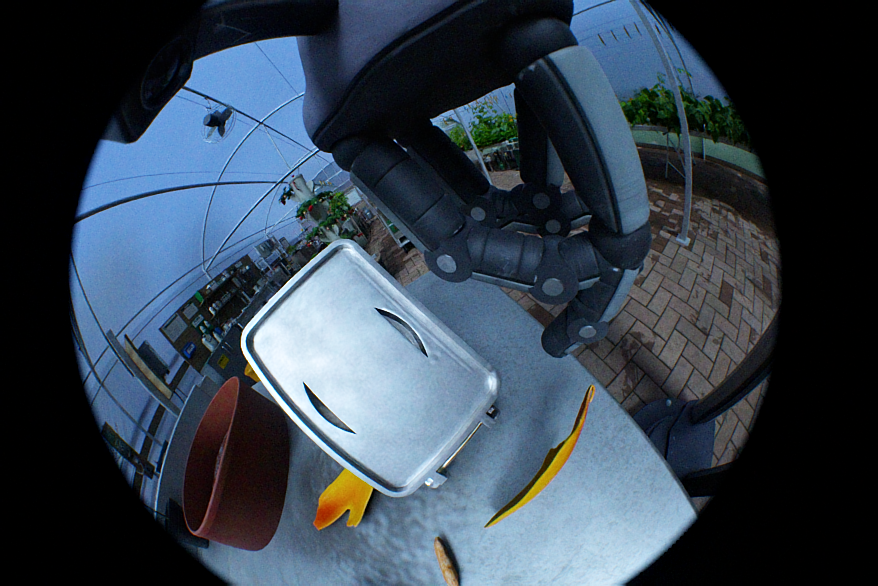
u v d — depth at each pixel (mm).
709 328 273
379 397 81
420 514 65
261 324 80
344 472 94
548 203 66
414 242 66
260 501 63
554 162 54
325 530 59
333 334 87
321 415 73
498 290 180
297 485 96
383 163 51
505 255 54
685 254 570
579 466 52
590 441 58
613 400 65
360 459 68
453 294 209
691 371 280
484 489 67
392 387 84
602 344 712
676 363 369
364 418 76
